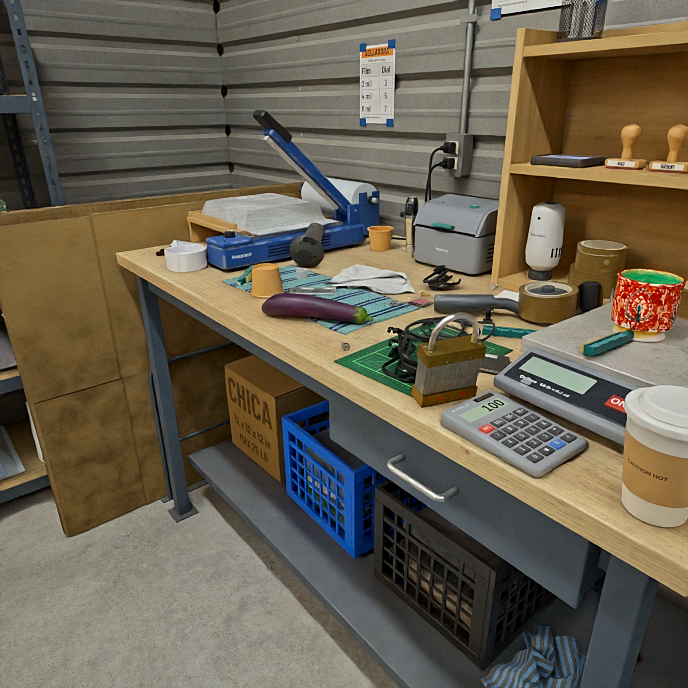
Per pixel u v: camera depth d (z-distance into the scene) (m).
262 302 1.149
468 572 1.151
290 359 0.937
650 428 0.492
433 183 1.585
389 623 1.252
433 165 1.568
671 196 1.078
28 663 1.393
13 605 1.554
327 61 1.794
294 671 1.363
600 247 1.142
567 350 0.765
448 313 1.079
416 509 1.577
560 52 0.997
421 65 1.510
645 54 1.043
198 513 1.890
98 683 1.342
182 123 2.276
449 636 1.188
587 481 0.598
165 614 1.518
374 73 1.646
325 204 1.739
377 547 1.313
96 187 2.146
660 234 1.112
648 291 0.754
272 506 1.618
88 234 1.519
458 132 1.473
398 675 1.140
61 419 1.639
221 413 2.002
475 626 1.112
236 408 1.812
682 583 0.495
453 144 1.422
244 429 1.808
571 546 0.612
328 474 1.410
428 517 1.288
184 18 2.161
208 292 1.213
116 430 1.762
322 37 1.812
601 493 0.580
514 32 1.283
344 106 1.795
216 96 2.340
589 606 1.291
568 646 1.172
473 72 1.403
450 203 1.352
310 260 1.367
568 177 1.045
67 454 1.686
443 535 1.113
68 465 1.700
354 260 1.452
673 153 0.950
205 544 1.756
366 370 0.844
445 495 0.719
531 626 1.243
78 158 2.075
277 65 2.003
